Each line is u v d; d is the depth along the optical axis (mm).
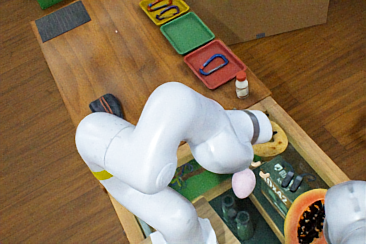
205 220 930
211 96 1178
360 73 2240
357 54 2328
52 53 1452
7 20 3286
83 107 1255
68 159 2285
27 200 2171
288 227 840
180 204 674
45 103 2602
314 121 2110
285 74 2345
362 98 2137
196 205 963
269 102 1125
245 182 929
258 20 2447
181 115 505
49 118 2512
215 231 914
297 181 951
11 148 2423
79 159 2269
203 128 560
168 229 668
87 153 557
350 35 2429
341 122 2074
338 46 2394
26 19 3239
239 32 2508
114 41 1422
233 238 896
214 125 588
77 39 1472
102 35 1457
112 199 1035
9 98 2701
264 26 2494
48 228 2041
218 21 2413
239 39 2558
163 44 1360
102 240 1942
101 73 1334
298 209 859
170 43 1356
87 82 1321
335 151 1981
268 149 992
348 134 2024
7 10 3380
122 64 1340
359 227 426
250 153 677
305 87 2258
